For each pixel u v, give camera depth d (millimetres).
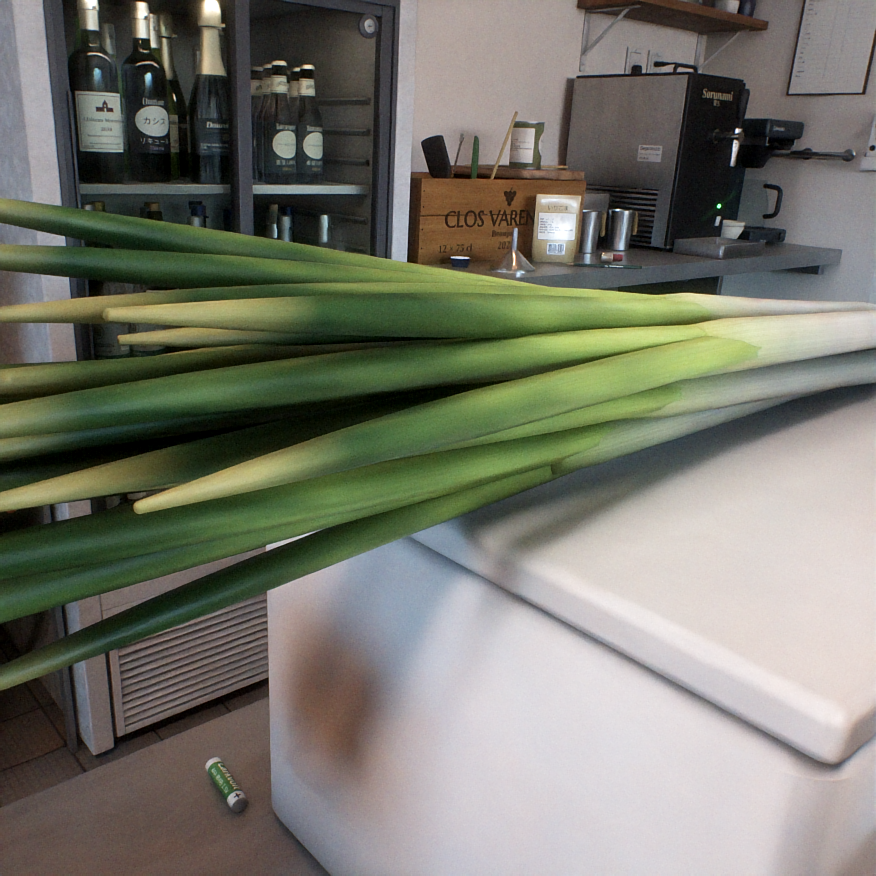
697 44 2642
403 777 386
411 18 1581
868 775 244
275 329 174
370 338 261
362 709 401
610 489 361
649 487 365
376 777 404
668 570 293
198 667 1721
